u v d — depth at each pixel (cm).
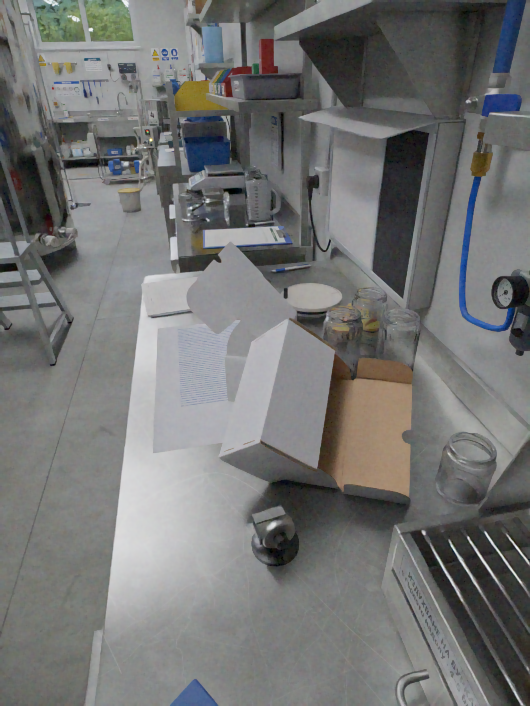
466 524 44.2
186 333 101.5
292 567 52.2
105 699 41.4
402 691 38.3
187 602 49.0
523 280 53.8
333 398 70.3
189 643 45.4
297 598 49.1
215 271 73.5
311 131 149.6
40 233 361.9
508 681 33.0
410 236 82.0
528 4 56.0
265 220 190.1
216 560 53.2
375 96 100.4
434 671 38.2
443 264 81.6
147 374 87.5
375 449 64.6
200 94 260.0
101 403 226.3
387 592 47.2
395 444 64.7
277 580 50.9
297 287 115.4
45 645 128.9
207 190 236.3
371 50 99.6
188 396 81.1
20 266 225.3
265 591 49.8
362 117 88.3
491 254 68.4
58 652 127.2
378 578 50.9
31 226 354.2
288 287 115.2
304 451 56.4
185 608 48.4
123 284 360.3
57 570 148.8
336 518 58.0
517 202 61.8
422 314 91.3
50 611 137.2
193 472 65.3
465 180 72.5
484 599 38.2
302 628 46.4
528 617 45.9
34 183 347.4
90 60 824.4
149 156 553.9
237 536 55.9
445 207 77.2
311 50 100.5
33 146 340.9
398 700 37.8
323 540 55.2
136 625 47.0
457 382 78.9
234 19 215.5
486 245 69.3
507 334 67.0
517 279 53.8
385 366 69.0
